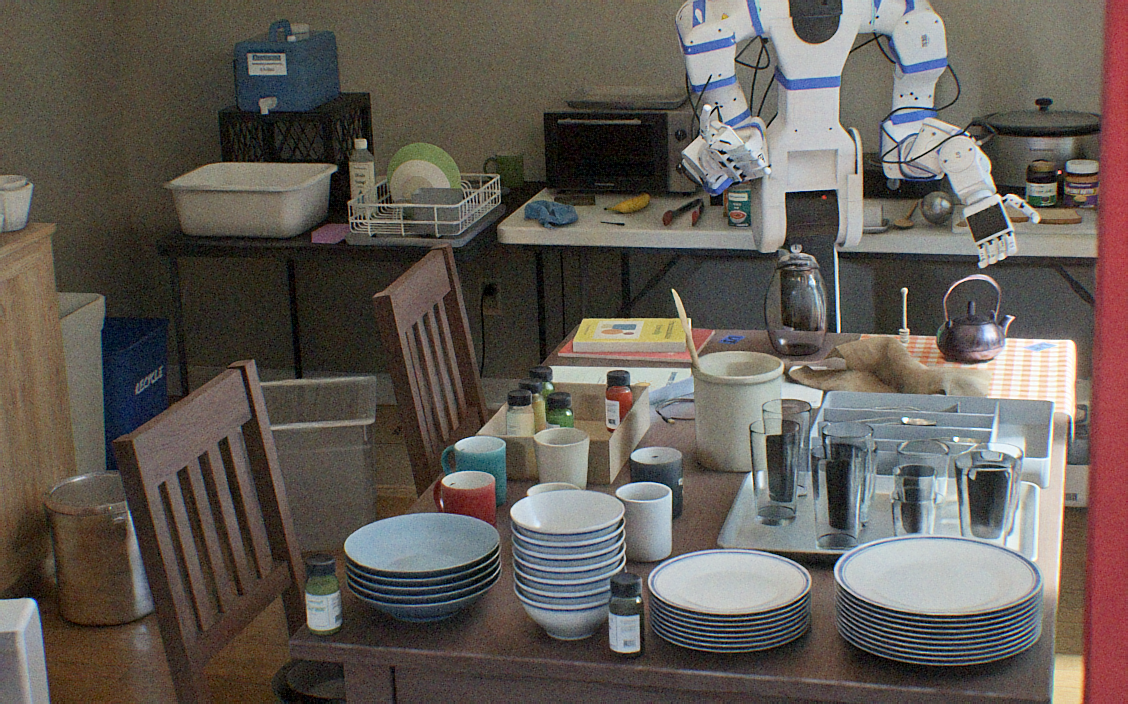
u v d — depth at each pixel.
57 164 5.802
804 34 4.168
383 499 5.386
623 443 3.335
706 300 5.874
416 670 2.752
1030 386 3.672
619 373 3.468
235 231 5.276
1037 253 4.837
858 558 2.688
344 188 5.604
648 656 2.622
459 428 3.945
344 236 5.233
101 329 5.345
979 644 2.512
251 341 6.278
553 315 6.005
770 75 5.650
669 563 2.736
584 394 3.544
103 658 4.471
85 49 5.941
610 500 2.708
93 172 6.013
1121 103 1.086
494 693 2.732
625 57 5.739
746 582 2.694
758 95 5.674
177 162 6.177
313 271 6.161
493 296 6.030
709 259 5.838
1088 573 1.159
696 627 2.614
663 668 2.587
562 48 5.778
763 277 5.812
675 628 2.624
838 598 2.628
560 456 3.070
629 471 3.311
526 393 3.371
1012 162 5.229
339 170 5.569
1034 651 2.594
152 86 6.129
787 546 2.967
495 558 2.789
